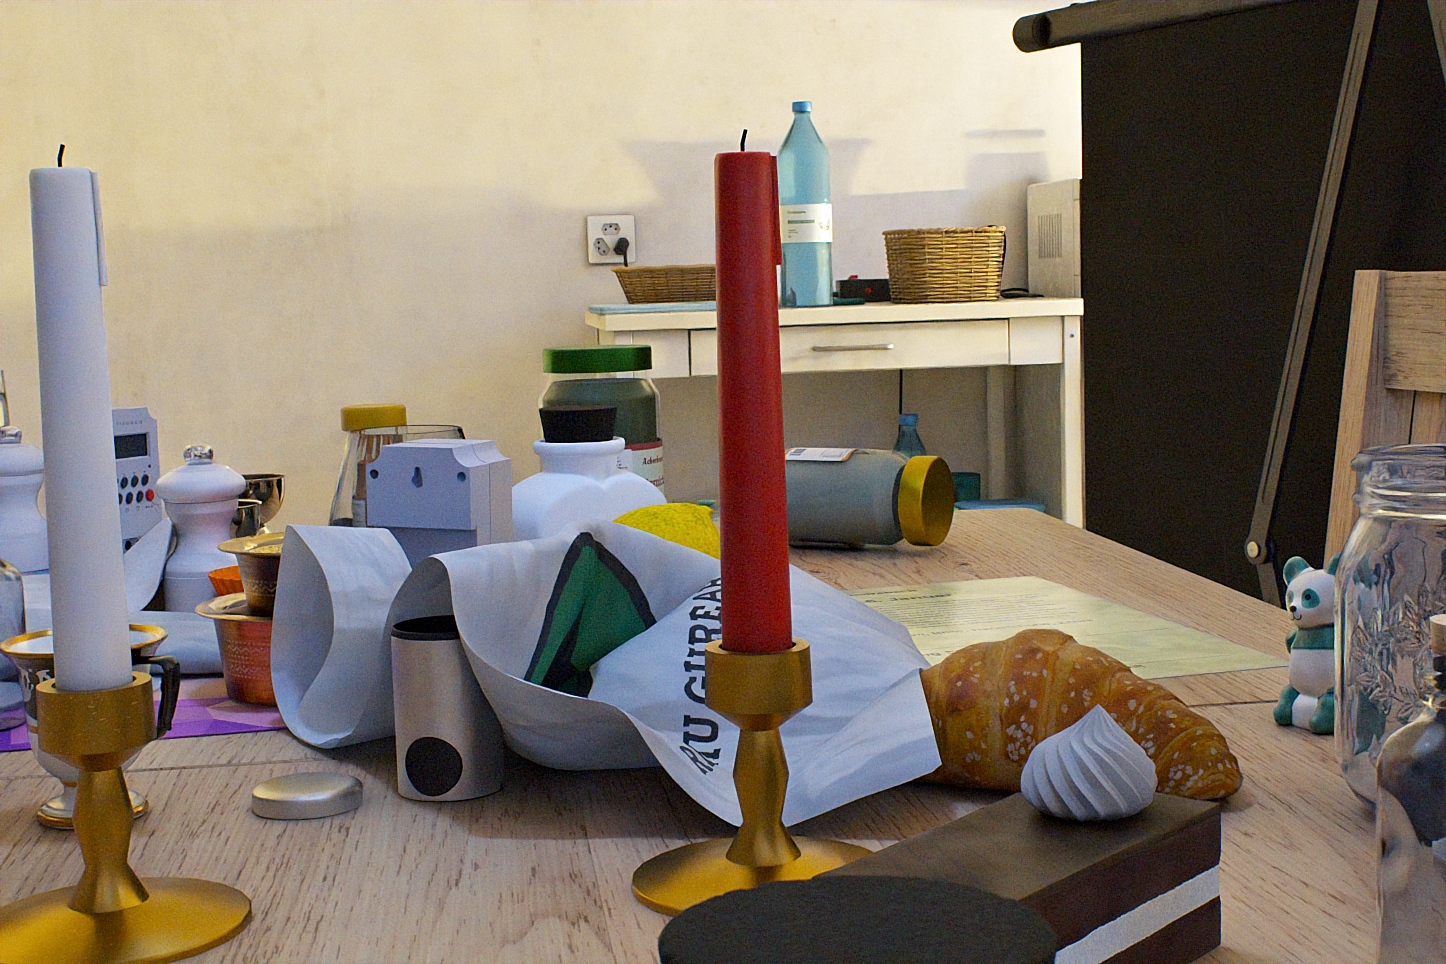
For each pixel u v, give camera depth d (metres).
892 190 3.731
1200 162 2.185
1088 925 0.491
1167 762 0.685
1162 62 2.228
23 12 3.495
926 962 0.209
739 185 0.585
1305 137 2.039
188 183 3.562
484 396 3.670
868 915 0.225
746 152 0.585
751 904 0.230
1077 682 0.700
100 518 0.571
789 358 3.179
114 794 0.582
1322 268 1.944
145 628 0.736
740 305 0.588
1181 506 2.257
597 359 1.296
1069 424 3.249
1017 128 3.750
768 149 3.692
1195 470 2.231
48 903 0.594
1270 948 0.544
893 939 0.217
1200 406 2.215
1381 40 1.938
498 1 3.600
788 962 0.210
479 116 3.617
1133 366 2.315
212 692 0.929
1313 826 0.659
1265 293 2.109
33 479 1.351
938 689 0.715
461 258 3.639
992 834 0.519
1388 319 1.292
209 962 0.559
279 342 3.611
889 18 3.697
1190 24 2.182
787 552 0.603
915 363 3.206
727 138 3.680
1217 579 2.212
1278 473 2.021
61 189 0.560
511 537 1.016
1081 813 0.525
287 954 0.564
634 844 0.663
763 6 3.664
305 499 3.646
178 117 3.548
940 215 3.748
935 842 0.513
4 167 3.518
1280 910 0.576
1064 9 2.368
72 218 0.562
